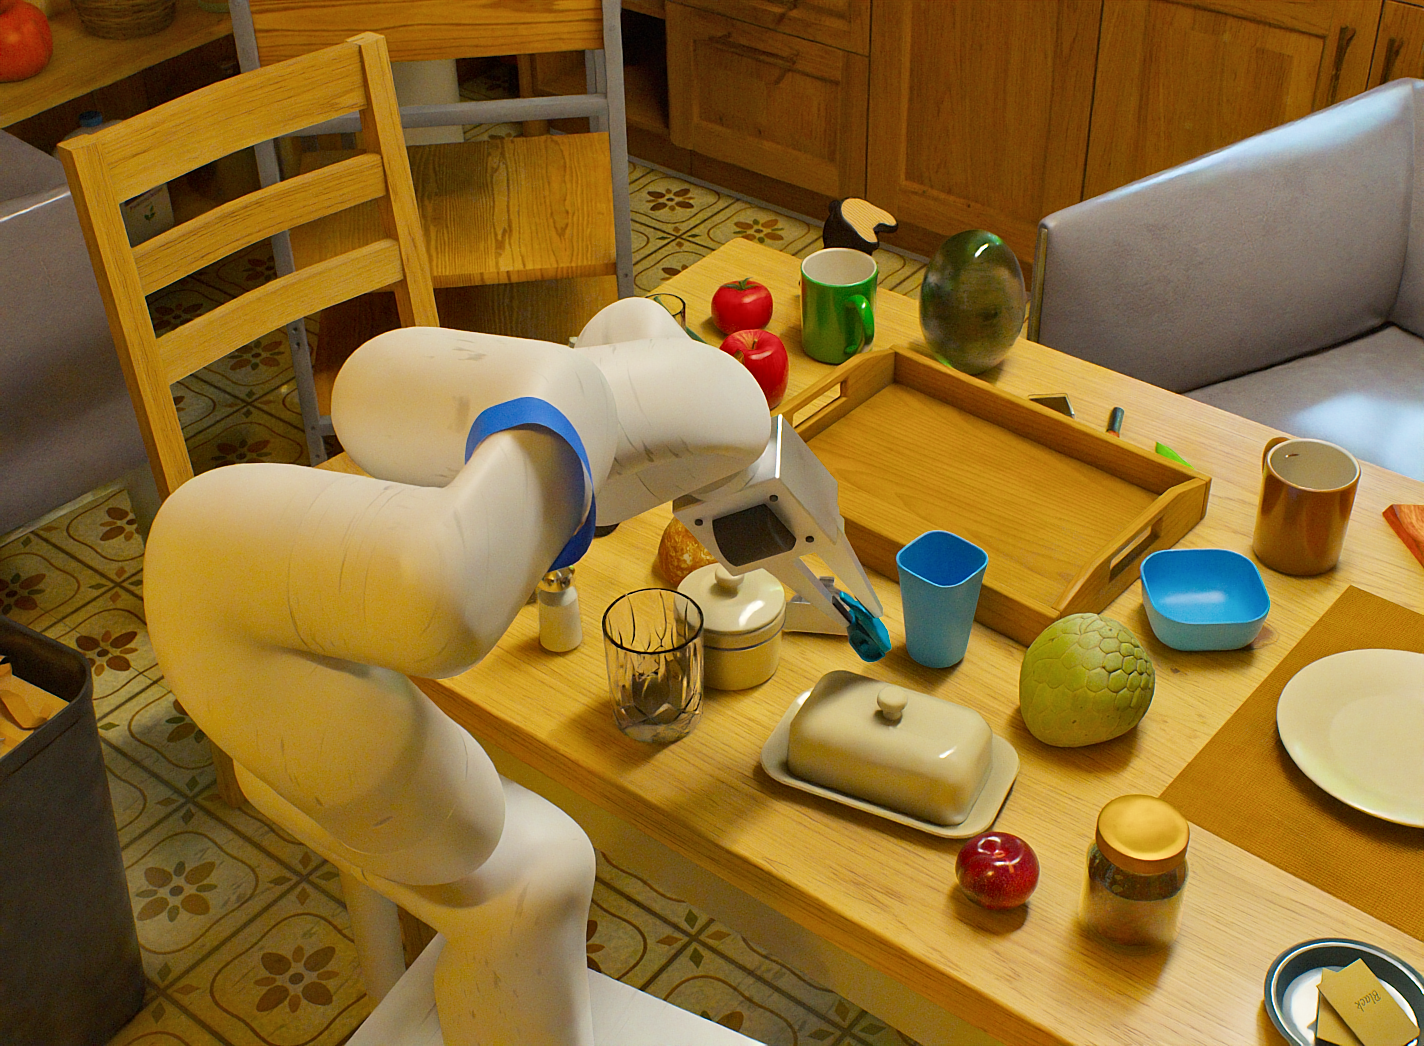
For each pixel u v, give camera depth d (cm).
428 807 95.3
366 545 82.7
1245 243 233.5
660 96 398.4
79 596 288.9
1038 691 146.7
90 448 256.3
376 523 83.1
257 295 219.7
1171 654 157.8
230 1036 221.5
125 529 302.3
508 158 298.5
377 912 197.5
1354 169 241.6
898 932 134.7
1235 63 295.7
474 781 98.8
